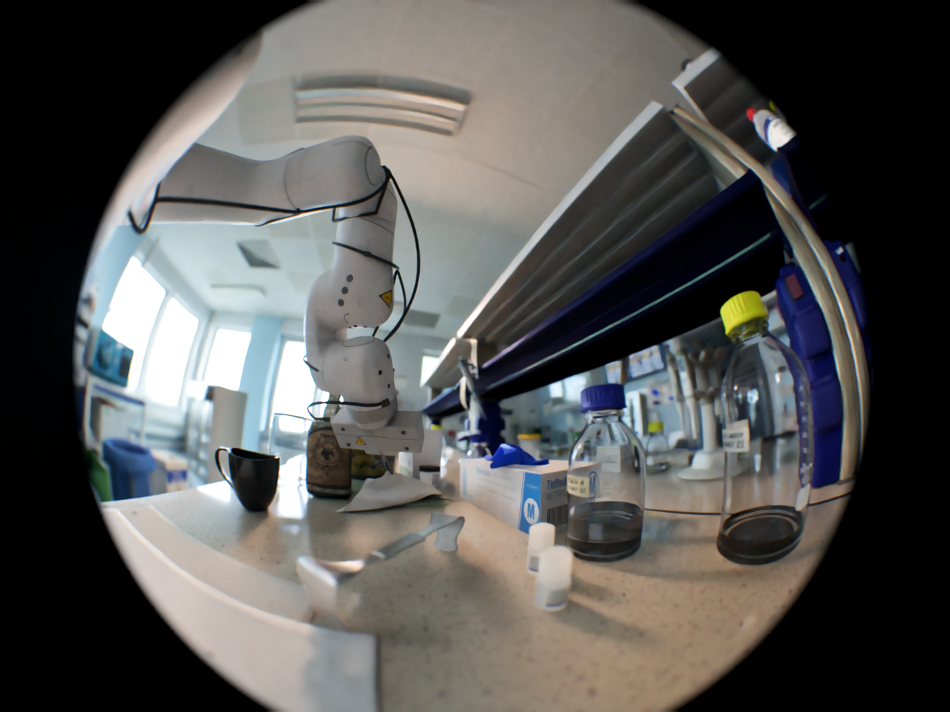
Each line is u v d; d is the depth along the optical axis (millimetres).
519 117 958
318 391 3452
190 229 1060
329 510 272
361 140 135
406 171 1386
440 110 897
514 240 2143
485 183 1526
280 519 190
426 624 87
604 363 576
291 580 93
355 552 171
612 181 364
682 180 289
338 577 77
